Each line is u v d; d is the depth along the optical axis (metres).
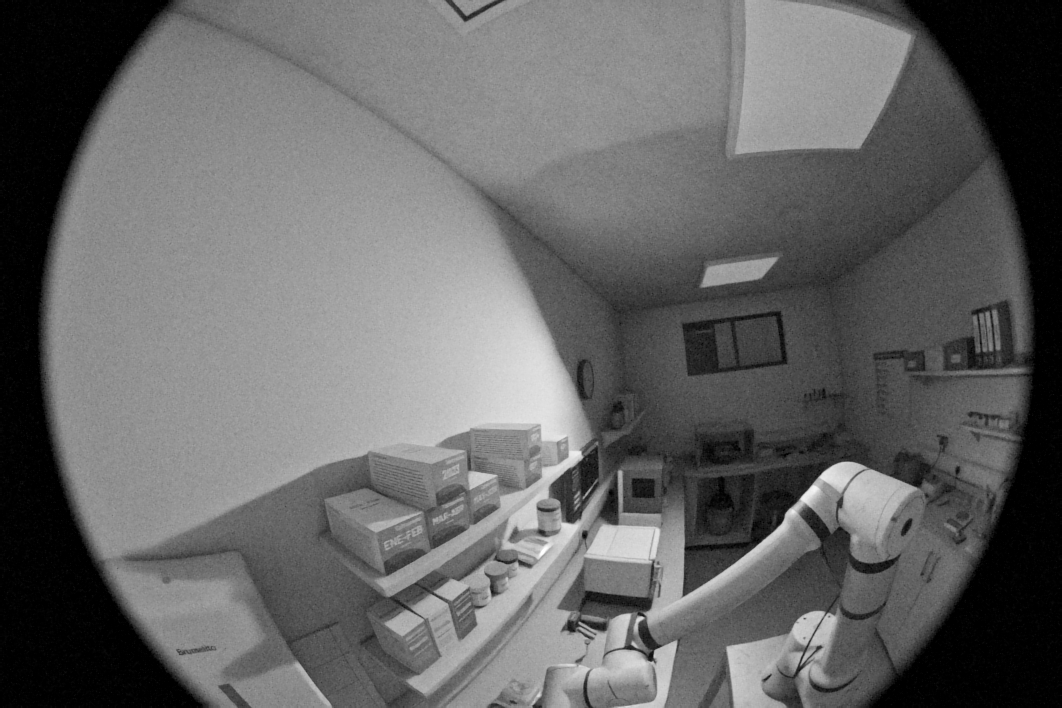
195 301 0.229
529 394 1.130
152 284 0.156
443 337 0.743
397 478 0.424
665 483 2.015
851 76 0.226
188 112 0.137
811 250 1.415
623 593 0.856
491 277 0.986
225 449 0.247
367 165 0.540
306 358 0.409
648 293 2.522
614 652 0.350
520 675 0.524
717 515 2.170
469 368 0.824
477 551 0.709
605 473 2.056
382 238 0.585
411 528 0.342
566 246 1.503
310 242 0.424
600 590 0.900
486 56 0.443
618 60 0.457
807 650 0.208
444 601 0.409
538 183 0.955
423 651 0.299
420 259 0.692
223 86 0.180
